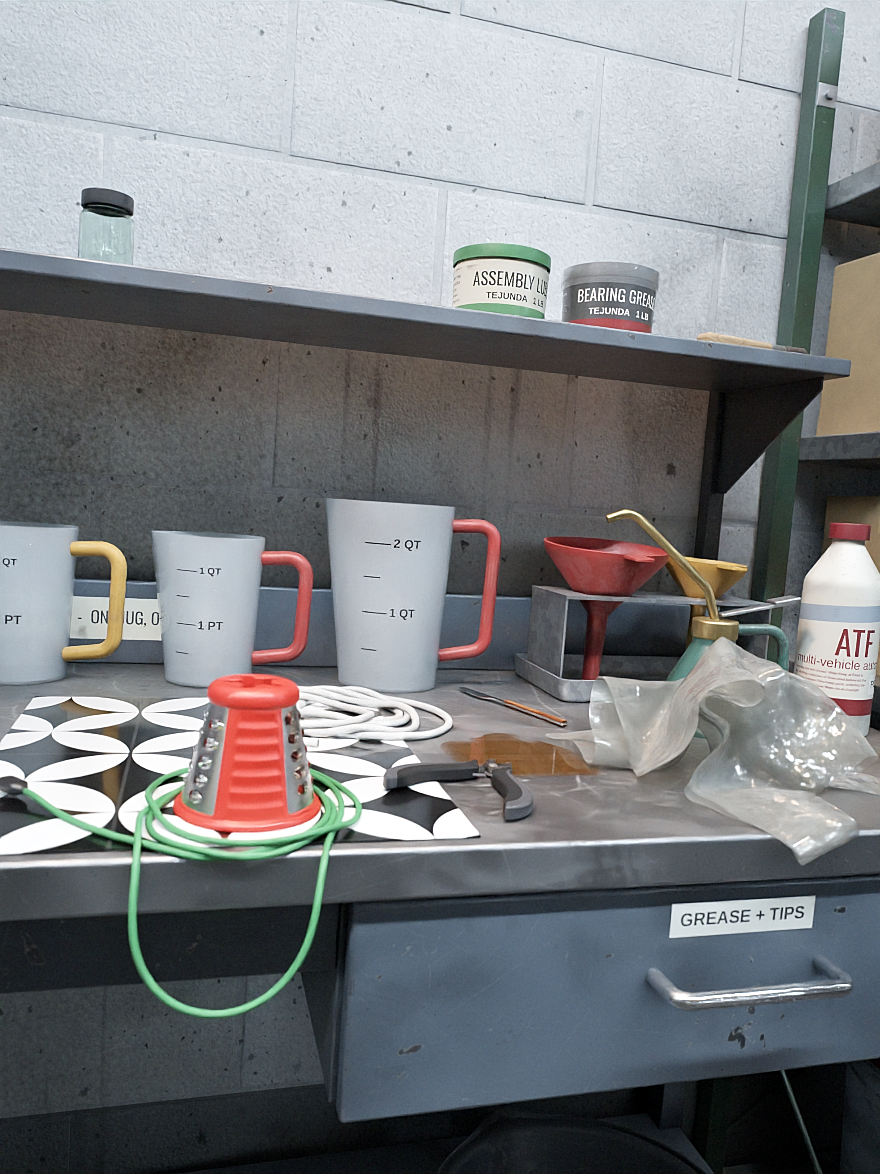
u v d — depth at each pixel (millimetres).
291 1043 1217
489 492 1207
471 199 1157
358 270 1129
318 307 877
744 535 1318
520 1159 1141
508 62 1151
